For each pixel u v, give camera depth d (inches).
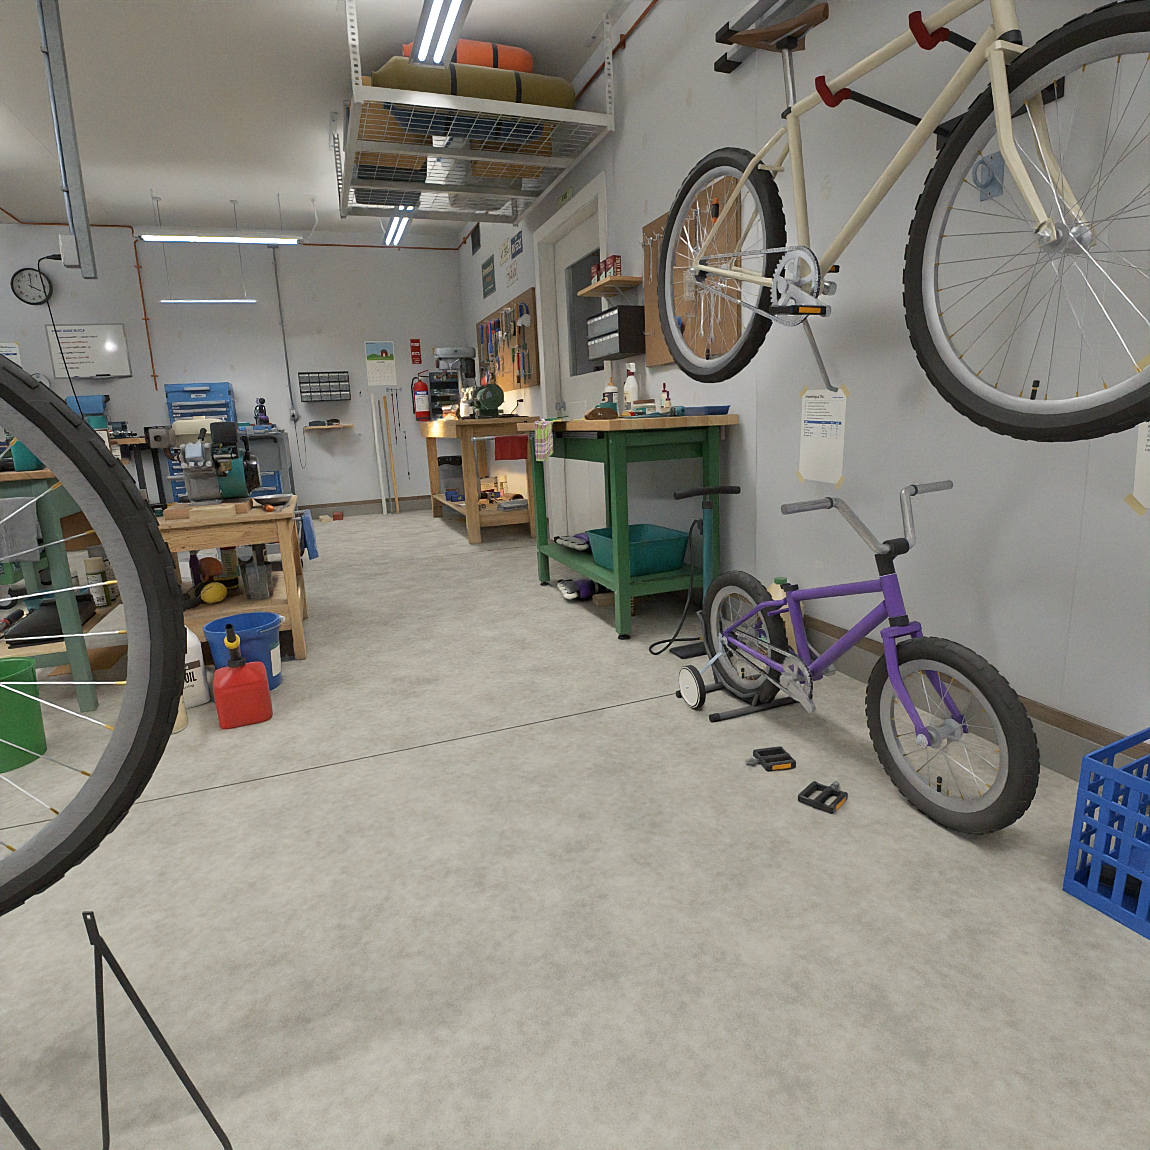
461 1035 37.72
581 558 125.11
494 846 55.07
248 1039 37.77
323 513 265.53
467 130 128.59
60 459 25.89
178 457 92.42
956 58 62.32
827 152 79.45
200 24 116.09
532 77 120.57
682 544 110.78
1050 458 59.26
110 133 155.84
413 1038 37.62
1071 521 58.18
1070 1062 33.86
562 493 192.45
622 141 127.44
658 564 109.95
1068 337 56.42
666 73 110.03
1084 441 56.30
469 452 188.94
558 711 80.32
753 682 78.27
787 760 64.97
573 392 177.81
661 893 48.68
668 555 110.25
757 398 98.49
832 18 75.73
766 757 65.93
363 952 44.18
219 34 119.64
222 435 92.98
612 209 134.92
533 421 192.08
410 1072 35.53
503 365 220.84
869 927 44.28
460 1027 38.24
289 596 99.62
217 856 54.94
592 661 96.34
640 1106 33.20
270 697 83.04
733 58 90.52
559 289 178.36
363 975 42.25
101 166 174.54
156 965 43.40
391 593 140.99
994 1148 30.02
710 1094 33.63
